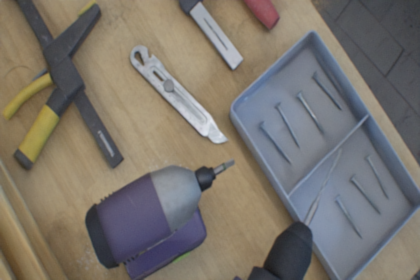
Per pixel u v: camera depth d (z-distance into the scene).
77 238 0.844
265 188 0.866
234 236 0.852
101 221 0.623
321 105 0.887
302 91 0.890
